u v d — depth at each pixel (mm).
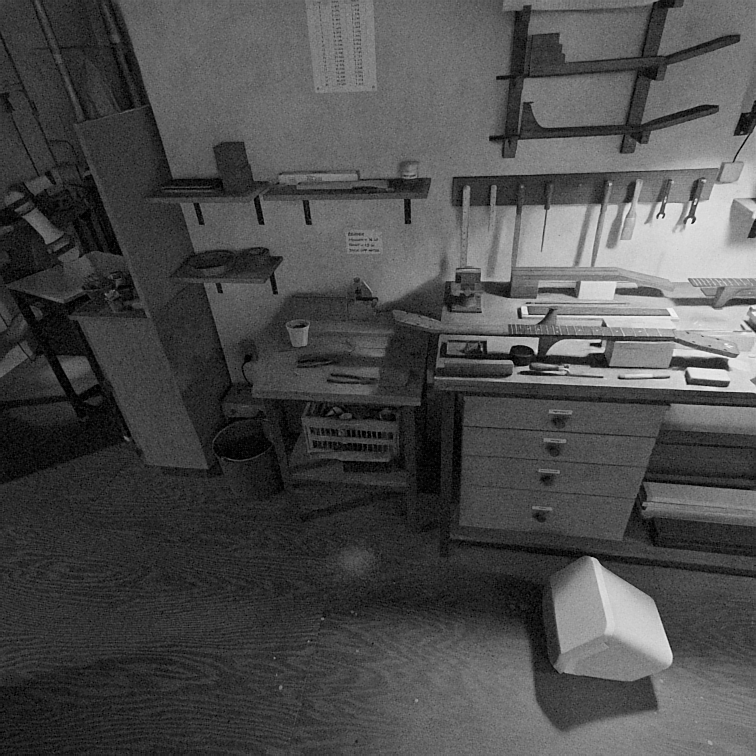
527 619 1795
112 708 1647
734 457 2052
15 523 2304
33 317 2425
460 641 1745
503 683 1631
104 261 2505
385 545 2079
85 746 1568
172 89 1800
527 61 1590
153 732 1583
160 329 1975
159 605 1925
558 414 1562
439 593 1893
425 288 2090
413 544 2075
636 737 1500
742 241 1801
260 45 1679
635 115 1613
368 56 1646
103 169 1645
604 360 1511
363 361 1860
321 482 2026
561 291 1902
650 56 1479
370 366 1830
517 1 1411
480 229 1913
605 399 1466
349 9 1583
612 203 1790
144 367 2089
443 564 1992
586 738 1503
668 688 1599
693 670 1638
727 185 1707
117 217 1715
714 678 1618
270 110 1787
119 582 2018
